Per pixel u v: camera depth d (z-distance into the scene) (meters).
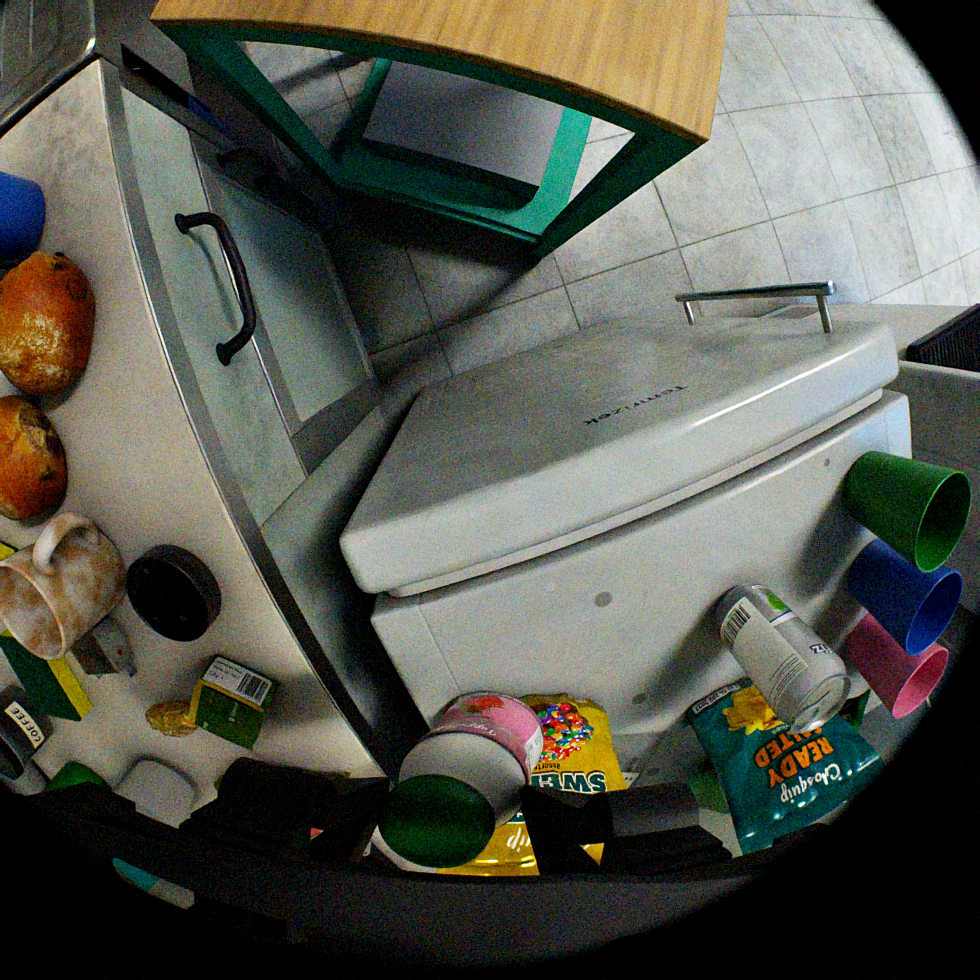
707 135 0.311
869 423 0.303
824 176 1.042
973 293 1.040
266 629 0.339
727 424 0.313
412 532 0.332
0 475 0.273
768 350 0.376
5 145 0.296
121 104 0.315
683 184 1.076
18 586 0.277
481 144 0.852
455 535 0.331
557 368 0.702
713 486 0.335
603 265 1.114
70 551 0.290
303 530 0.509
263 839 0.061
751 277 1.097
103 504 0.333
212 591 0.324
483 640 0.337
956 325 0.461
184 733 0.327
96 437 0.325
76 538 0.307
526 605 0.332
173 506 0.329
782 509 0.316
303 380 0.643
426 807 0.108
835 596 0.324
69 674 0.357
